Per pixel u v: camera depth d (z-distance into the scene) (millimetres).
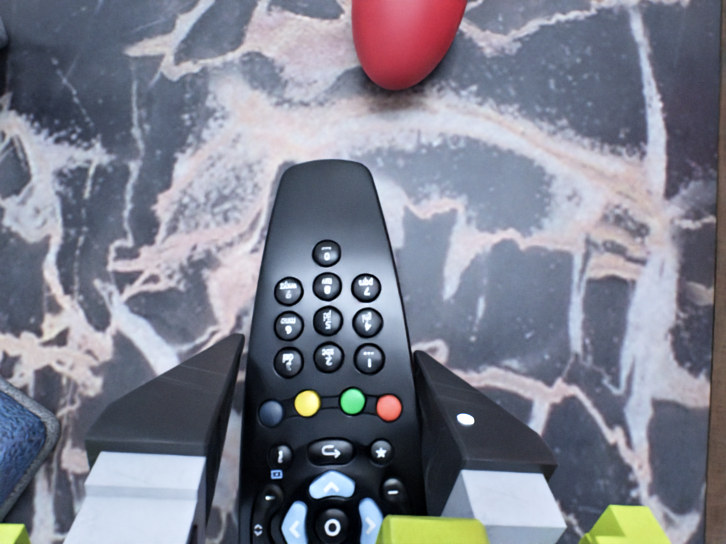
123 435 101
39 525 169
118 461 99
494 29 196
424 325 179
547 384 175
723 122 188
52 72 194
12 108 192
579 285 180
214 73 194
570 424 173
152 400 114
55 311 180
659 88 192
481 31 196
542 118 190
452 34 168
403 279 181
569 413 174
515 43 195
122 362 177
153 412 109
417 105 191
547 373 176
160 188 187
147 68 194
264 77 193
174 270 182
